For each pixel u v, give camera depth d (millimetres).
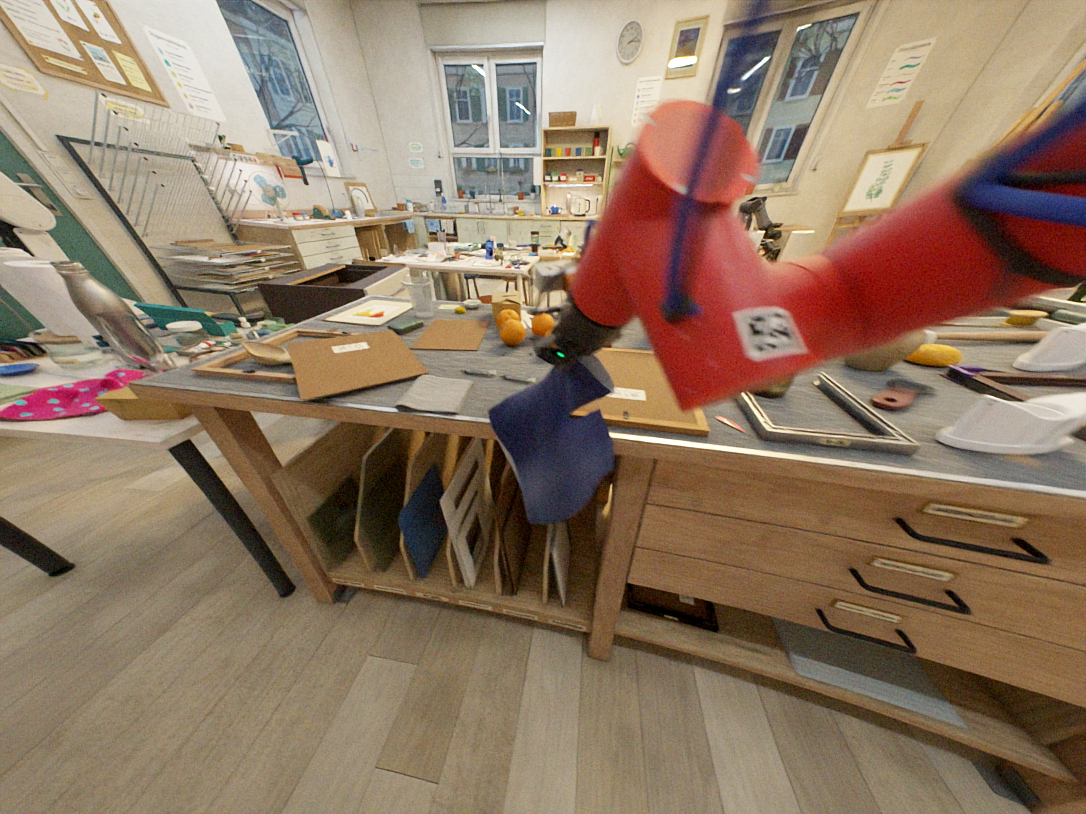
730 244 209
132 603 1290
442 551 1218
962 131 4210
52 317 1256
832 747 977
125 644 1190
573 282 330
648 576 823
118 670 1137
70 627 1247
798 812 891
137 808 924
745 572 747
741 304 199
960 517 579
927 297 203
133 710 1060
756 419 608
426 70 4903
